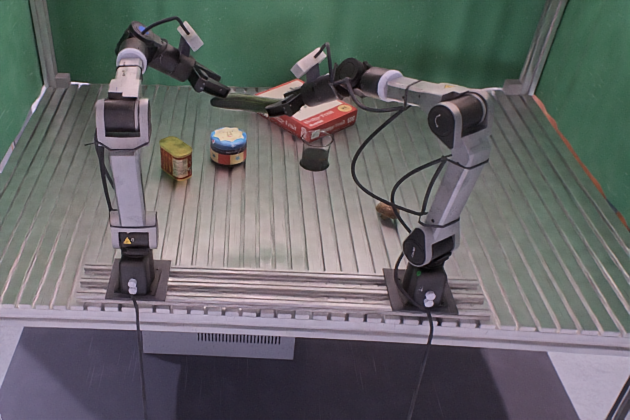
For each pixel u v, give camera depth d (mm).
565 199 1750
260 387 1898
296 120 1978
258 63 2213
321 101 1454
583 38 1926
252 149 1954
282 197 1765
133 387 1900
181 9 2123
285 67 2214
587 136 1863
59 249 1601
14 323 1508
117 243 1383
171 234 1644
